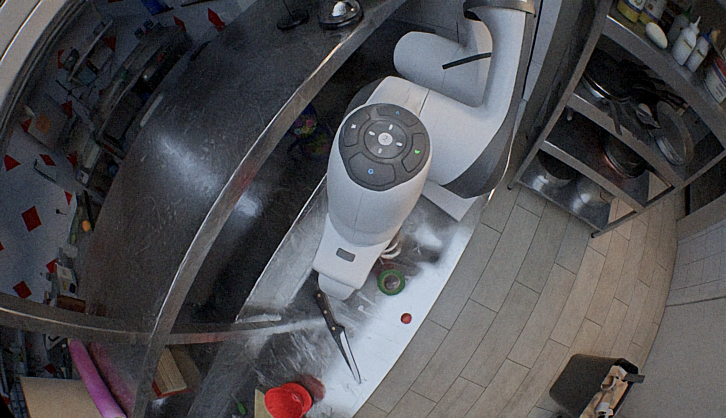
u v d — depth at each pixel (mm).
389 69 777
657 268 1113
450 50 413
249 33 487
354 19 409
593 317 1184
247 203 706
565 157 1012
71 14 113
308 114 658
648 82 627
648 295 1077
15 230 572
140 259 342
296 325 693
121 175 434
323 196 730
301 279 737
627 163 819
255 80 415
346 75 799
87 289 358
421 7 769
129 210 387
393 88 259
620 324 1094
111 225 392
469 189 277
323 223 782
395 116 205
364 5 441
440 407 1216
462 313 1400
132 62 1860
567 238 1403
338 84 791
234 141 373
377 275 705
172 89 487
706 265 621
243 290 624
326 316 675
